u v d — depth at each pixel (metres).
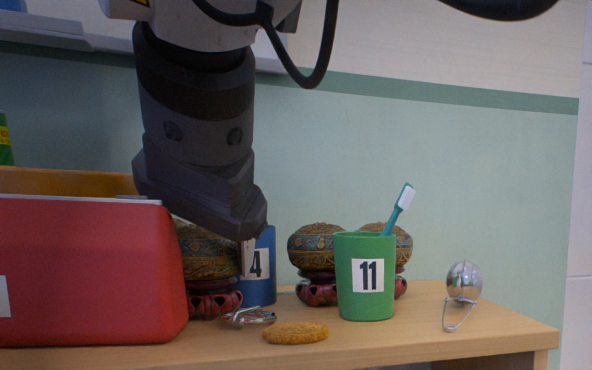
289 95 0.794
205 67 0.442
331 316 0.652
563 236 1.029
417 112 0.871
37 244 0.483
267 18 0.404
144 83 0.450
